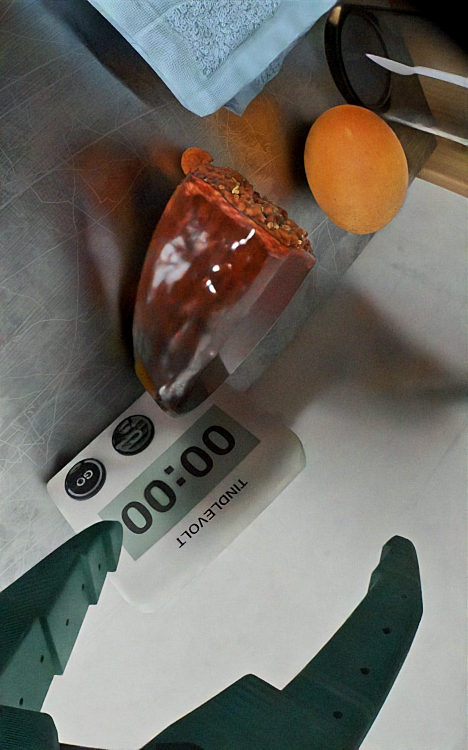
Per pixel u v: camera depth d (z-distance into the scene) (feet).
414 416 0.604
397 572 0.259
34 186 0.440
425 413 0.594
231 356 0.492
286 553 0.654
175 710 0.642
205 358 0.477
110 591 0.801
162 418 0.584
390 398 0.640
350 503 0.623
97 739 0.687
